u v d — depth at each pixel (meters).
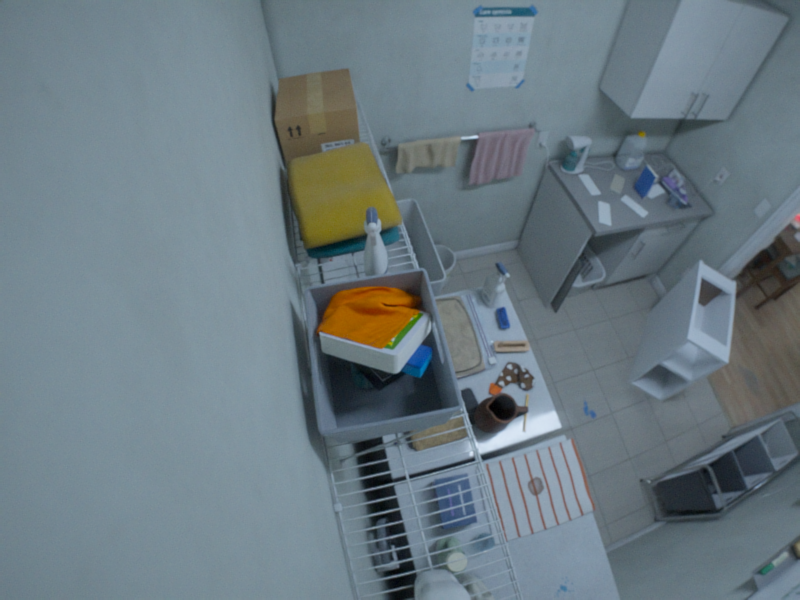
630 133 2.134
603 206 2.023
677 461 2.113
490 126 1.927
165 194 0.258
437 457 1.315
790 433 1.658
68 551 0.098
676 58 1.341
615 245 2.423
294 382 0.639
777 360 2.426
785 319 2.622
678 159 2.226
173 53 0.292
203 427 0.250
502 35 1.466
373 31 1.359
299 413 0.615
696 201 2.082
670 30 1.213
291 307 0.789
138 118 0.220
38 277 0.118
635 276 2.675
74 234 0.145
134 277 0.198
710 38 1.249
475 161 2.025
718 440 2.153
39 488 0.095
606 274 2.600
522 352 1.512
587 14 1.405
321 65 1.442
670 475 1.945
